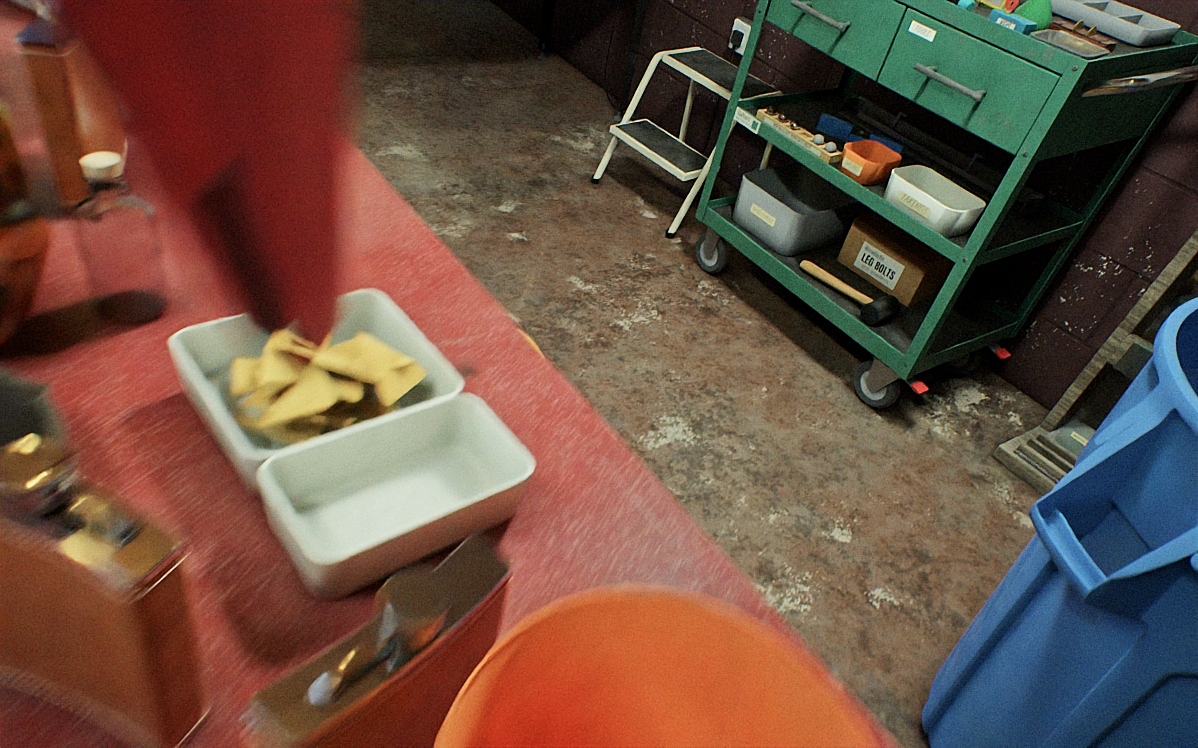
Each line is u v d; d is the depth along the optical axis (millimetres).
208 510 461
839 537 1836
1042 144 1690
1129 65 1700
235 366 522
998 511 2000
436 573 297
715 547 508
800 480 1948
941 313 1928
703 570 493
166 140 100
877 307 2119
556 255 2477
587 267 2461
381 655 288
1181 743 1075
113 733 372
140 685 333
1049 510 1121
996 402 2331
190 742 374
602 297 2359
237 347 529
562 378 599
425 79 3205
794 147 2140
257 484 462
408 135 2849
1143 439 1048
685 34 3051
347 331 573
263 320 130
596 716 303
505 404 567
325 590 425
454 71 3314
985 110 1753
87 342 538
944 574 1817
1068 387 2292
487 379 583
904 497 1973
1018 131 1713
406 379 512
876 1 1882
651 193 2888
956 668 1418
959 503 1995
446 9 3782
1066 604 1190
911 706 1560
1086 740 1158
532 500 508
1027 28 1705
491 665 248
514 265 2394
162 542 306
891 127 2324
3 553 319
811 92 2434
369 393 531
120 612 308
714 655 281
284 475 454
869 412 2192
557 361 2105
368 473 490
